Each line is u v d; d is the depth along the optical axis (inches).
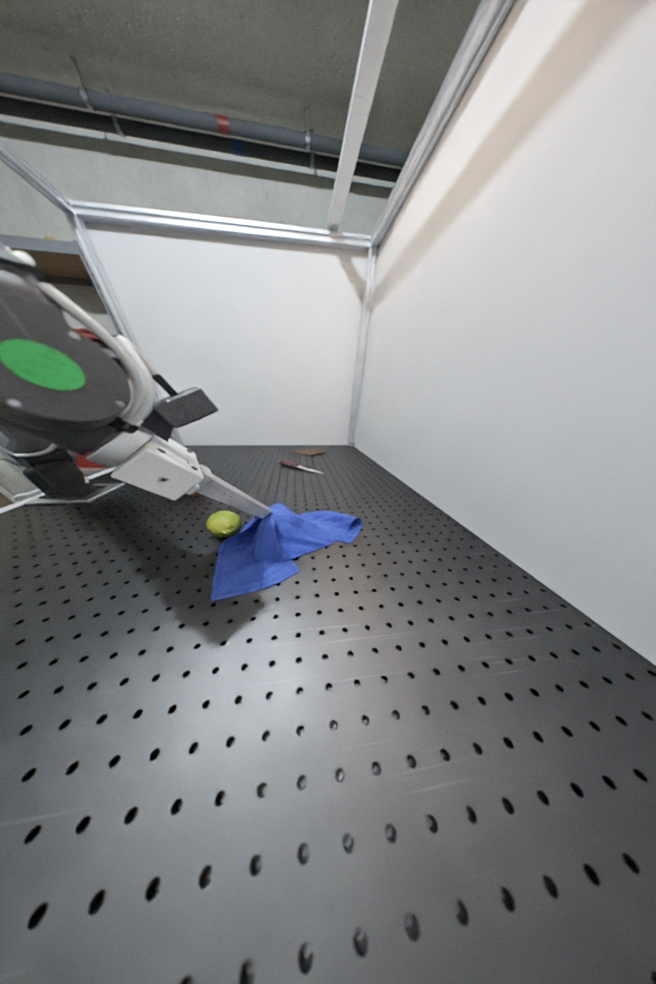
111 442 5.90
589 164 8.50
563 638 8.57
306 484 24.04
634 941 3.72
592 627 9.02
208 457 34.52
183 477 6.85
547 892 4.08
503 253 12.05
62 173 35.80
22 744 5.69
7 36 25.97
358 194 41.17
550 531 10.69
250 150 34.56
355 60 27.24
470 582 11.19
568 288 9.39
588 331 8.85
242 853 4.37
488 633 8.70
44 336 3.60
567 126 9.07
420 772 5.38
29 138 33.53
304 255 28.13
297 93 30.26
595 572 9.14
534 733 6.19
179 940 3.66
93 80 29.42
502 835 4.61
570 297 9.34
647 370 7.45
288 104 31.40
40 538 13.96
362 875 4.19
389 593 10.44
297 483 24.28
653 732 6.13
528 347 11.11
